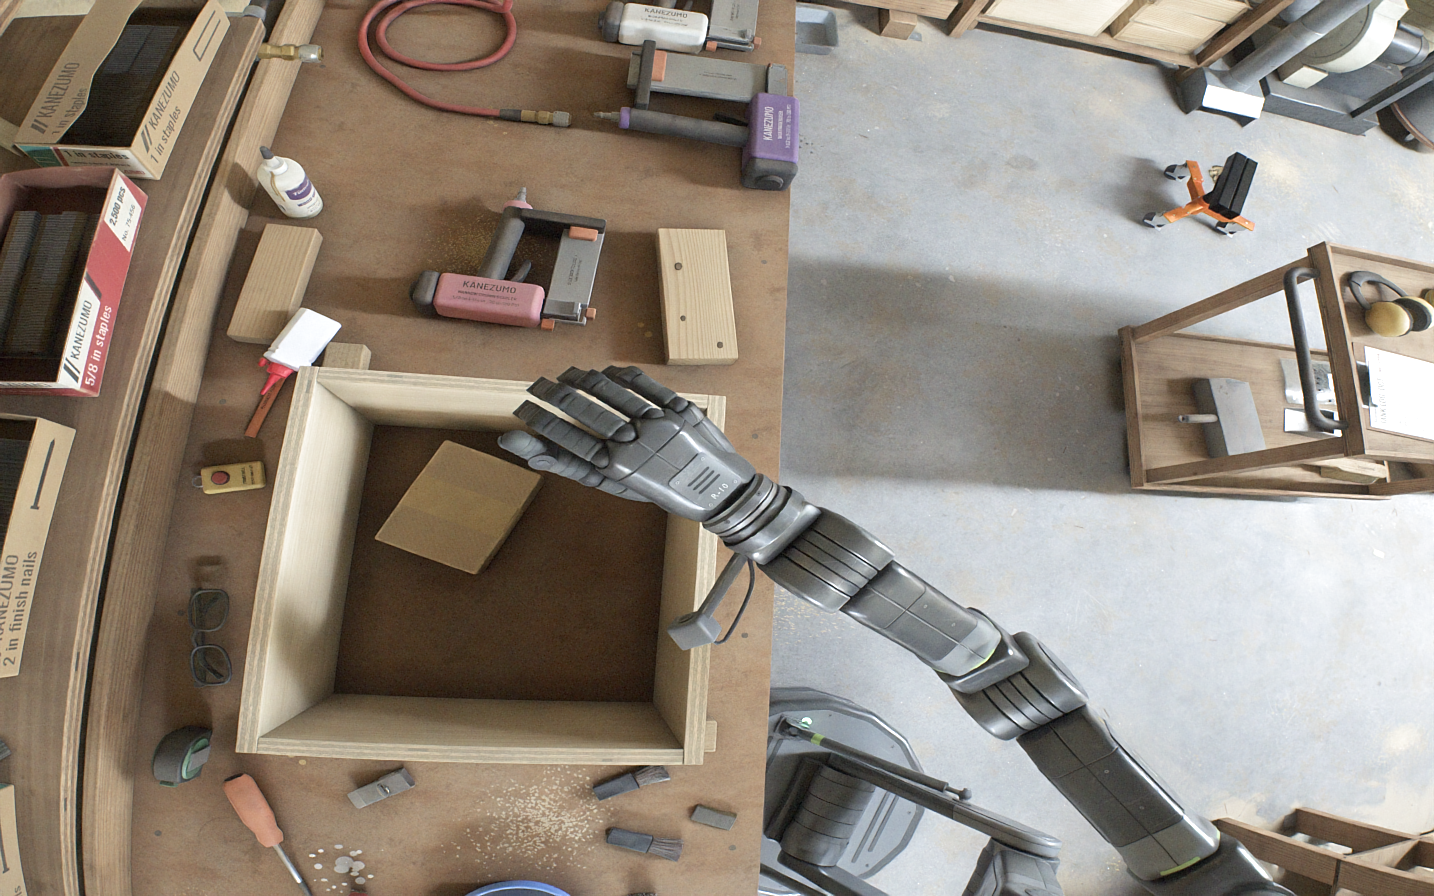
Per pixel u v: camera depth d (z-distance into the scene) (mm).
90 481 465
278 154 1036
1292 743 2029
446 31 1133
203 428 931
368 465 956
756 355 1085
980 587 1981
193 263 896
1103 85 2520
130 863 784
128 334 492
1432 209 2712
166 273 512
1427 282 1534
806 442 1997
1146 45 2453
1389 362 1441
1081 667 1974
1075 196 2362
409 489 872
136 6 501
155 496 855
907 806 1566
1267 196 2531
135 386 492
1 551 423
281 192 934
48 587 445
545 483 989
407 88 1082
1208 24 2303
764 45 1228
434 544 861
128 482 822
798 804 1494
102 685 764
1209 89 2463
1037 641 699
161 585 877
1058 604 2007
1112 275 2308
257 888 808
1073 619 2004
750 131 1108
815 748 1566
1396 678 2147
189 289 887
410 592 927
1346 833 1798
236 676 867
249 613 888
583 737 734
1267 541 2174
